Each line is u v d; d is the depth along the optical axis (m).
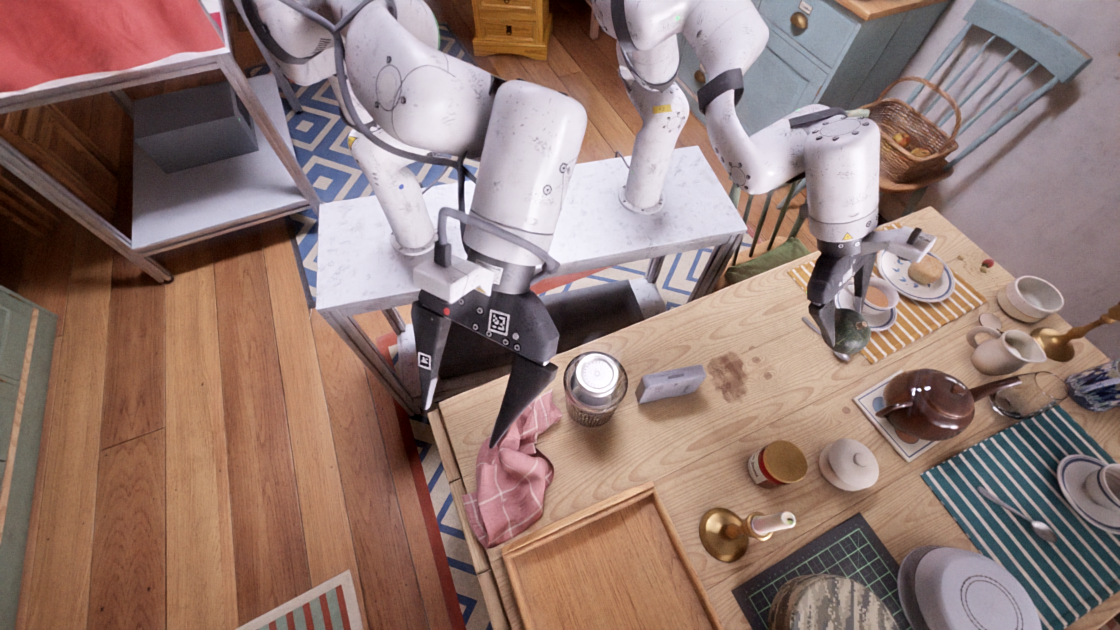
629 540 0.800
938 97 1.784
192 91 1.995
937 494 0.857
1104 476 0.815
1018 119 1.672
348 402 1.708
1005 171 1.761
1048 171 1.645
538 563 0.778
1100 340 1.675
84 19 1.181
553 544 0.794
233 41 2.963
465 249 0.401
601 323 1.618
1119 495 0.843
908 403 0.837
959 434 0.922
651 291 1.817
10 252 2.033
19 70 1.210
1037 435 0.922
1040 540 0.821
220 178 1.978
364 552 1.452
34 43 1.188
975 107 1.779
